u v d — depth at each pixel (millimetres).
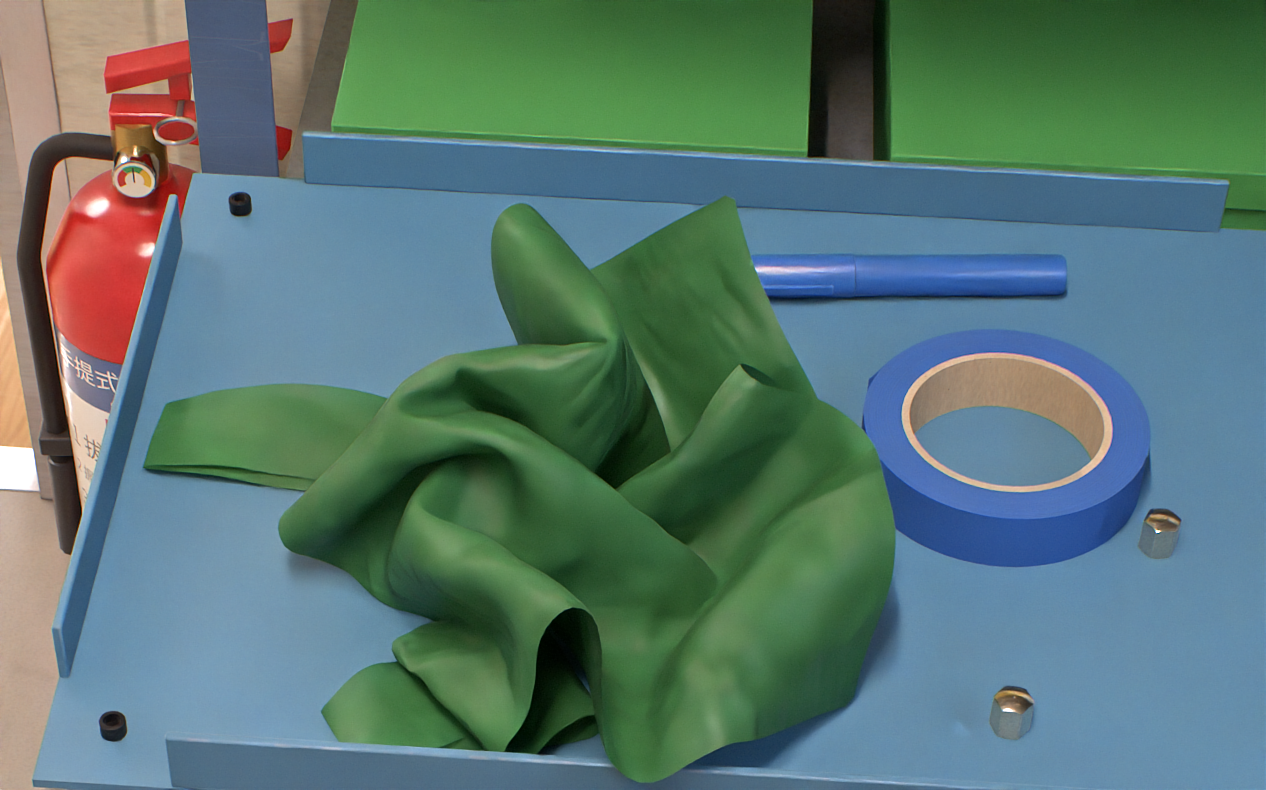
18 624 1979
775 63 1357
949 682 1062
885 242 1237
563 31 1373
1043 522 1087
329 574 1097
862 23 1628
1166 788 1028
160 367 1177
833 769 1032
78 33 1766
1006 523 1087
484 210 1249
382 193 1256
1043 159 1308
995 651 1073
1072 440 1153
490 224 1242
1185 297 1214
